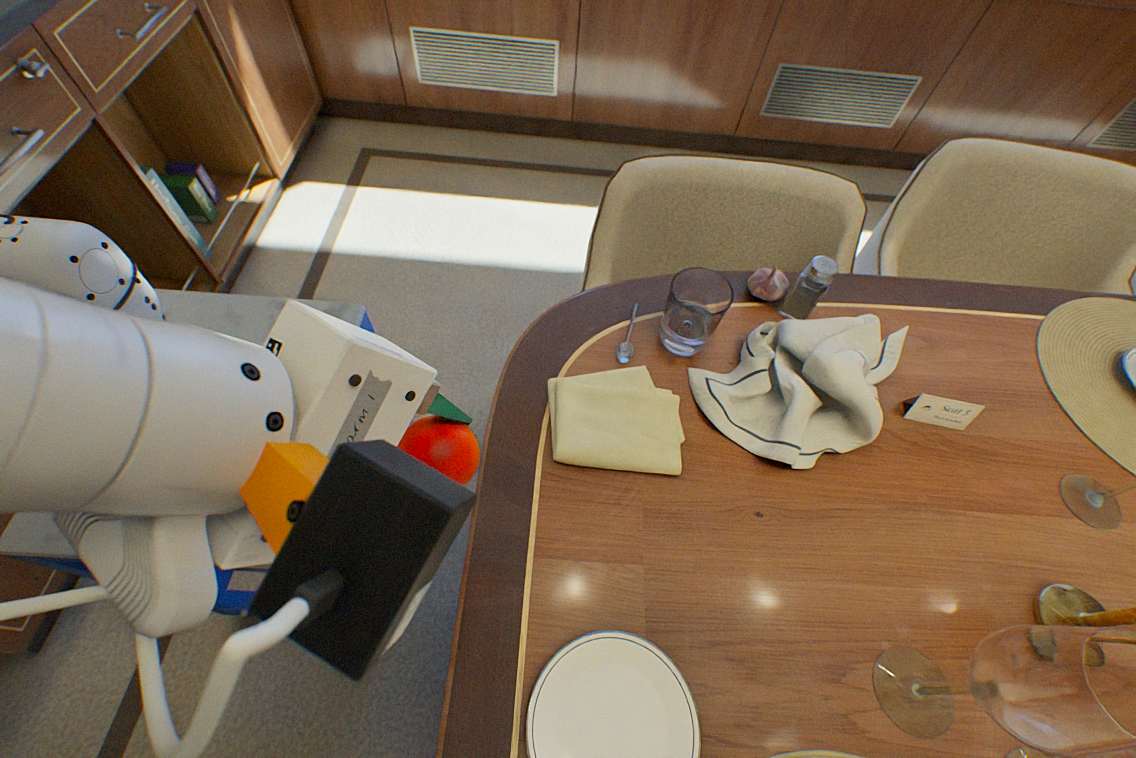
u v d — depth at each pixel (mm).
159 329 176
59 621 1154
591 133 2205
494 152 2150
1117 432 703
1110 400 731
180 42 1417
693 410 680
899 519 619
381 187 1988
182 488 177
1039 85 1922
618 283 790
